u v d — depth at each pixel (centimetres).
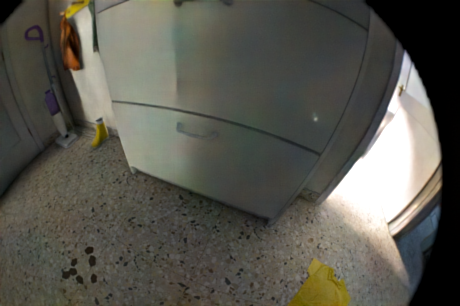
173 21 27.5
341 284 46.1
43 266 49.8
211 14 23.6
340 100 24.5
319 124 31.7
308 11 13.9
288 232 69.5
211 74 36.0
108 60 42.3
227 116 43.3
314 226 70.7
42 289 41.8
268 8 17.8
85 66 78.4
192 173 68.1
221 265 60.4
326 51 18.8
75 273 52.0
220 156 55.1
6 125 63.7
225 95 38.9
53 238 60.9
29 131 88.6
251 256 62.7
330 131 31.1
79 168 94.7
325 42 17.3
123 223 71.3
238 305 49.0
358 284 43.4
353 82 19.5
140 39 33.8
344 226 68.7
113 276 54.5
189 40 30.7
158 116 53.6
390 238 54.8
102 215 73.2
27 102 75.7
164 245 65.7
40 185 83.2
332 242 63.2
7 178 76.8
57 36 60.1
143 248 64.2
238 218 75.2
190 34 29.4
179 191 85.0
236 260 61.7
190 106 45.9
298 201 81.7
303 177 45.0
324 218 73.5
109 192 82.8
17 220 62.5
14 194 75.3
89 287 49.3
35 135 95.9
